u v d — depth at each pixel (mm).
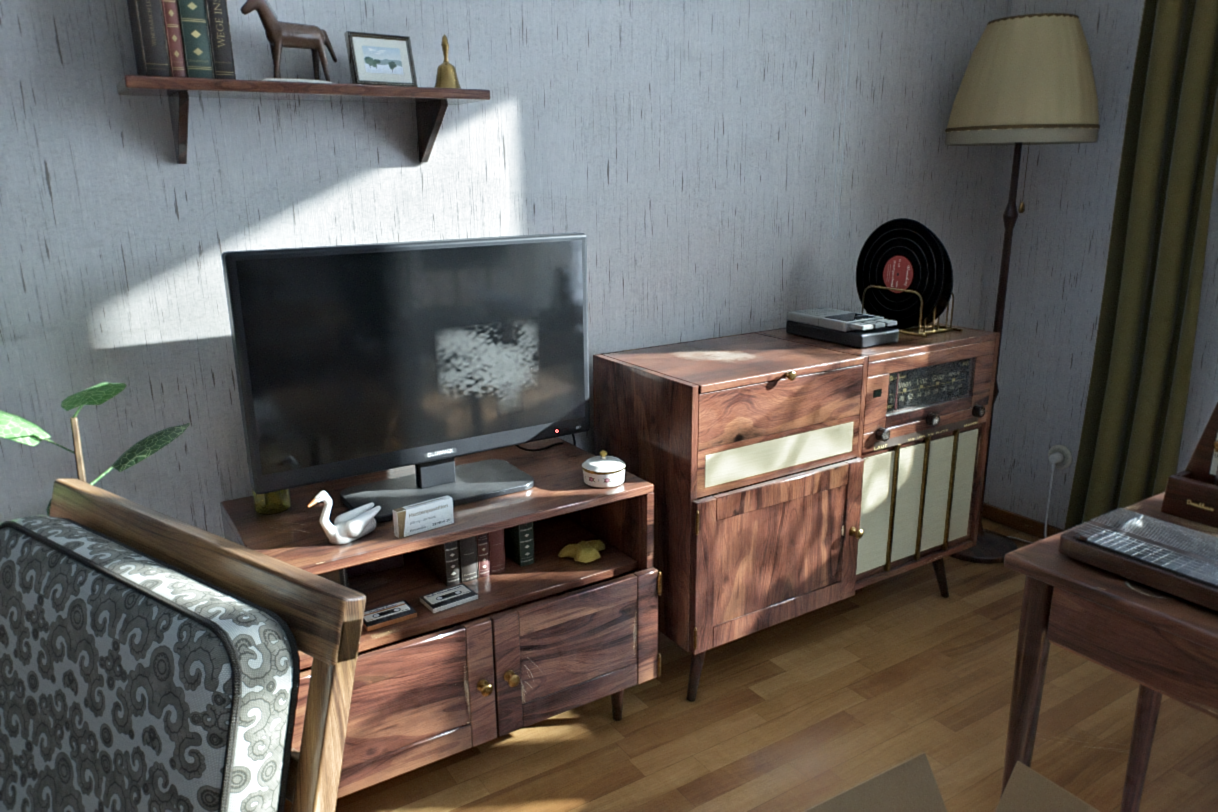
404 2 1809
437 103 1770
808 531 2117
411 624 1689
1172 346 2466
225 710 793
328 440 1673
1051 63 2389
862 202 2657
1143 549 1180
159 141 1629
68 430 1655
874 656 2301
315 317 1608
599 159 2137
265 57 1693
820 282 2637
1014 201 2638
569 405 1951
